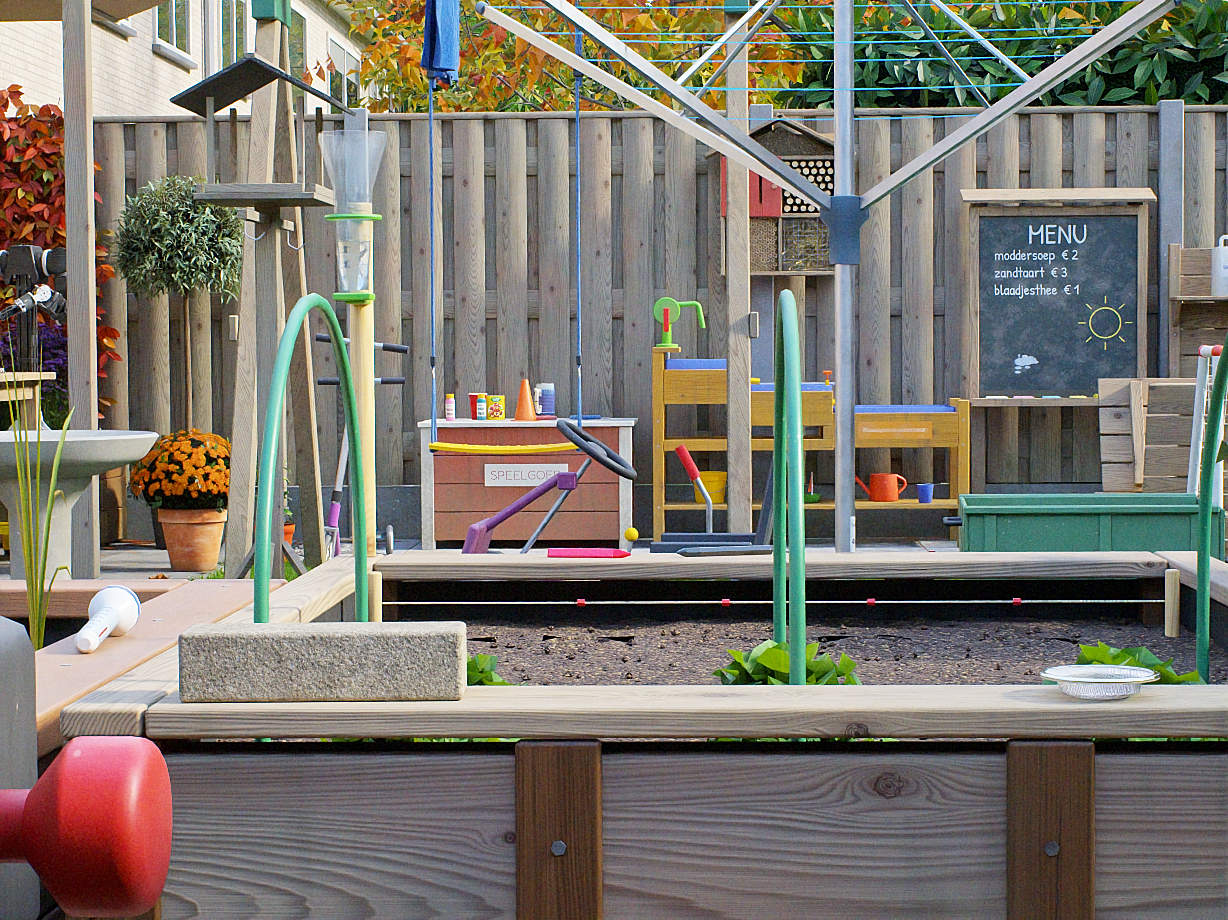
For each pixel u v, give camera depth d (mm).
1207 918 1769
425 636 1802
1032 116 10862
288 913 1793
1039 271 10734
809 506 10393
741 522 7696
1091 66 11538
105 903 471
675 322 10963
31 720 527
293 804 1789
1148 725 1756
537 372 11028
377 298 11007
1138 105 11537
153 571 9554
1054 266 10730
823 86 11613
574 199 10986
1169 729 1755
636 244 10953
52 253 10072
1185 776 1765
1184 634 2817
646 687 1872
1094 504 6768
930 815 1773
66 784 468
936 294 10931
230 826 1792
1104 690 1778
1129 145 10853
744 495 7723
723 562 2963
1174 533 6288
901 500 10666
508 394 11005
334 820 1789
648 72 5333
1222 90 11545
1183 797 1765
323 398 11037
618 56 5288
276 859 1792
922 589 3032
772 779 1776
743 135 5529
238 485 7795
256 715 1779
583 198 10952
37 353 10172
